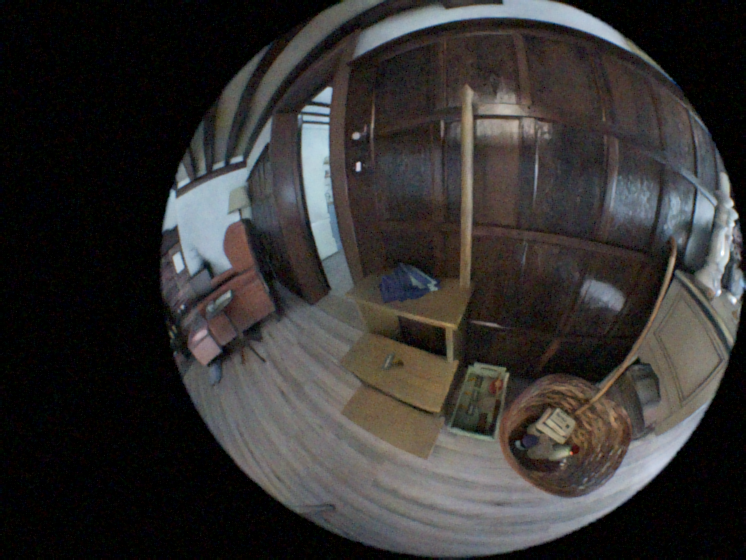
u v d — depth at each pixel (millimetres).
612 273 452
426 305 499
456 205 541
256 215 1257
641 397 321
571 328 610
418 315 461
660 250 325
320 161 1829
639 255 370
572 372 734
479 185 487
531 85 268
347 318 1304
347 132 492
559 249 494
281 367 728
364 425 448
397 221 626
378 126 457
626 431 175
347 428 533
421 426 483
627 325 499
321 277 1505
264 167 798
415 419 509
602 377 672
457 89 343
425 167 507
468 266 538
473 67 282
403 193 576
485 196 498
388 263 755
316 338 1058
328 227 2349
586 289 507
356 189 612
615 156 281
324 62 265
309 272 1351
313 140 1931
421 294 531
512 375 865
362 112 435
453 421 645
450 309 483
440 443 541
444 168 485
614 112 202
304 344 978
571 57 143
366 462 386
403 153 501
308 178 1742
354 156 540
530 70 235
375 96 398
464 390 810
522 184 436
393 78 348
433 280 580
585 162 341
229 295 534
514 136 381
